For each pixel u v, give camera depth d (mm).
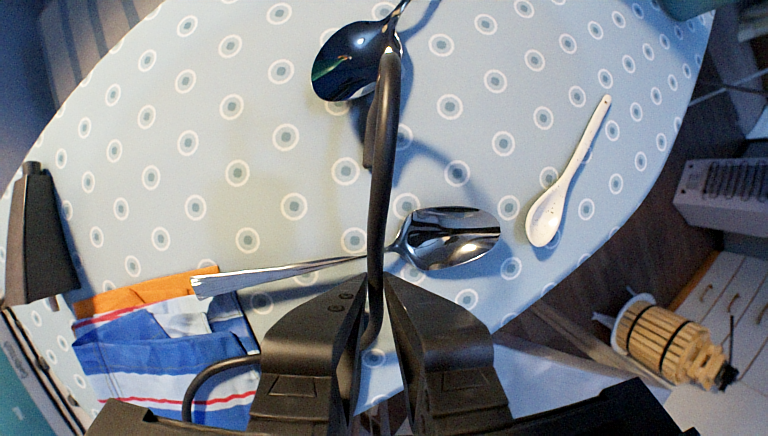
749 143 1265
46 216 130
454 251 178
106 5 368
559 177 189
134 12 387
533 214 179
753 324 813
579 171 190
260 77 156
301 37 155
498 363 273
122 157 148
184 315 159
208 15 144
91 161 144
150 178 154
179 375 157
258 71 155
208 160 159
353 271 180
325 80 146
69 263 145
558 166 187
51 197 136
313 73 142
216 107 155
